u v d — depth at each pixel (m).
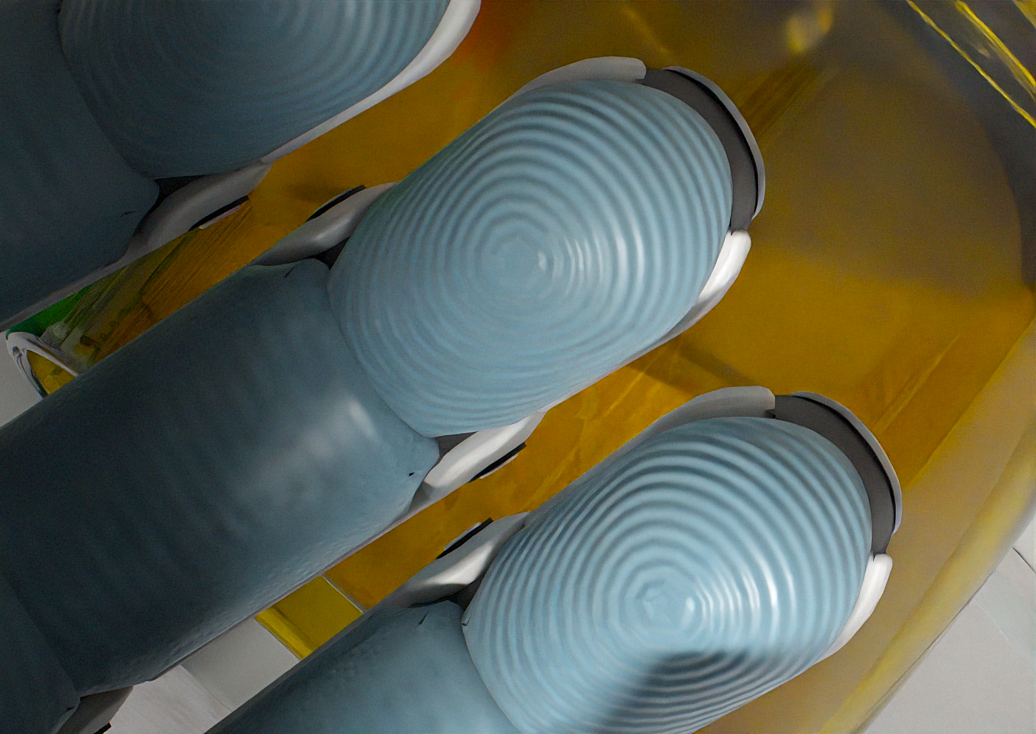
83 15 0.110
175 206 0.116
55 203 0.112
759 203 0.113
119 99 0.109
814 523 0.102
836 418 0.107
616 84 0.108
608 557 0.103
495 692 0.111
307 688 0.115
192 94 0.107
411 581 0.117
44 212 0.112
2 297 0.115
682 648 0.103
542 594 0.107
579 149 0.105
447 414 0.116
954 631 0.785
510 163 0.106
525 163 0.106
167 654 0.122
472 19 0.109
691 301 0.109
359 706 0.113
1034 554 0.334
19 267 0.114
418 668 0.112
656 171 0.106
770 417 0.106
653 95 0.108
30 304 0.117
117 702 0.125
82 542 0.117
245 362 0.116
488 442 0.121
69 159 0.111
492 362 0.111
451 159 0.110
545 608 0.107
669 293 0.108
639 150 0.106
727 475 0.101
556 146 0.105
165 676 0.823
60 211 0.112
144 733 0.823
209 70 0.106
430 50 0.108
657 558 0.101
